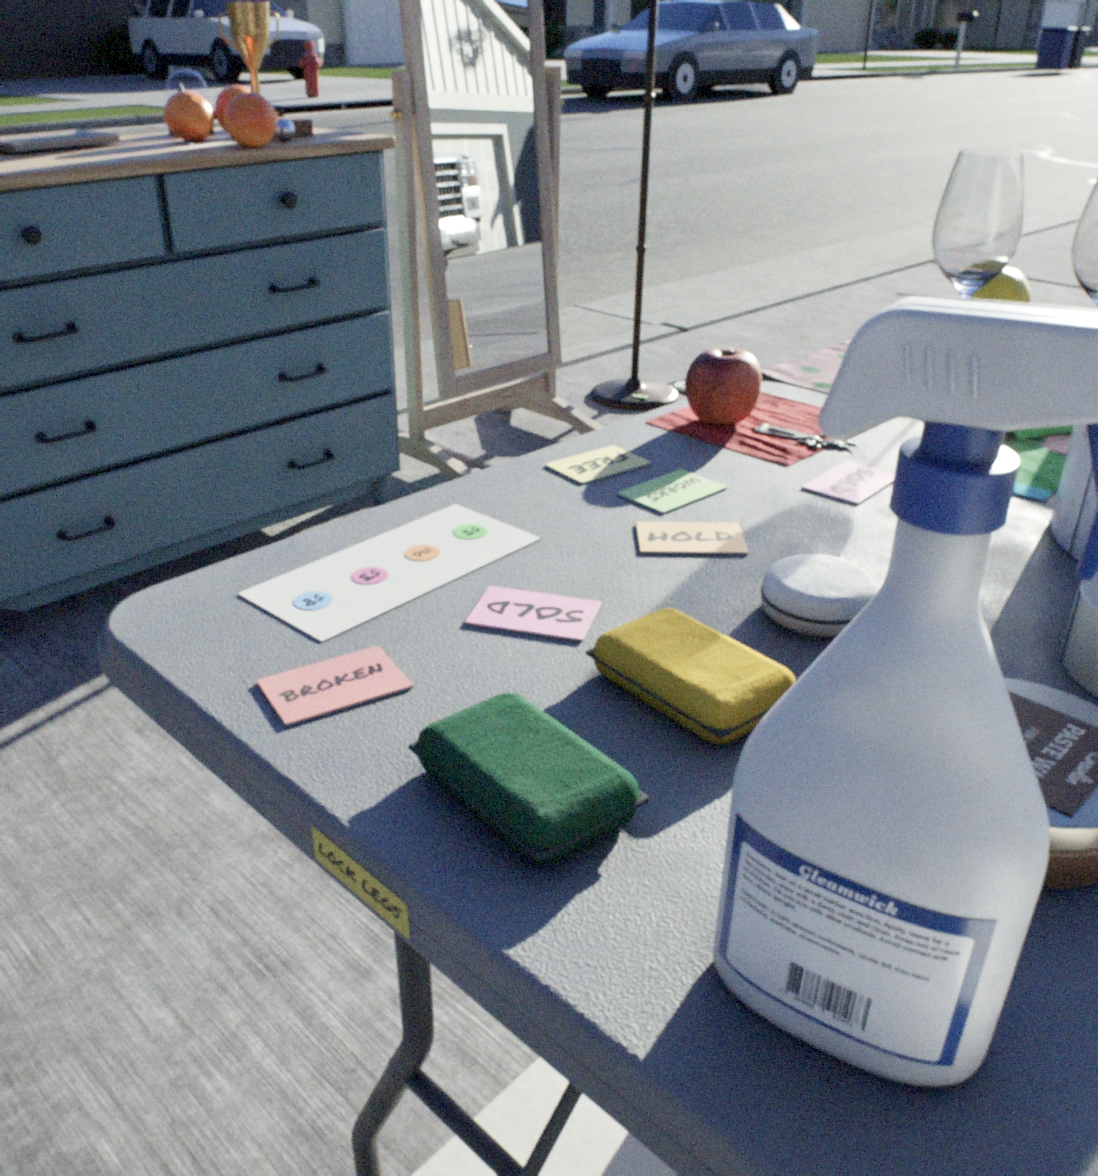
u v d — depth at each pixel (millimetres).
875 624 326
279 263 2163
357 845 496
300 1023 1295
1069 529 757
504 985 438
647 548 761
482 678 617
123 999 1324
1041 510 827
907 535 310
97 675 1985
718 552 757
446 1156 1118
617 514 819
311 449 2381
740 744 561
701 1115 371
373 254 2315
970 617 316
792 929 374
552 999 416
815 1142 360
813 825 351
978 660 317
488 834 499
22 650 2062
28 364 1881
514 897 463
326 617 677
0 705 1896
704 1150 373
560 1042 421
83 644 2083
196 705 593
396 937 760
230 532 2330
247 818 1631
